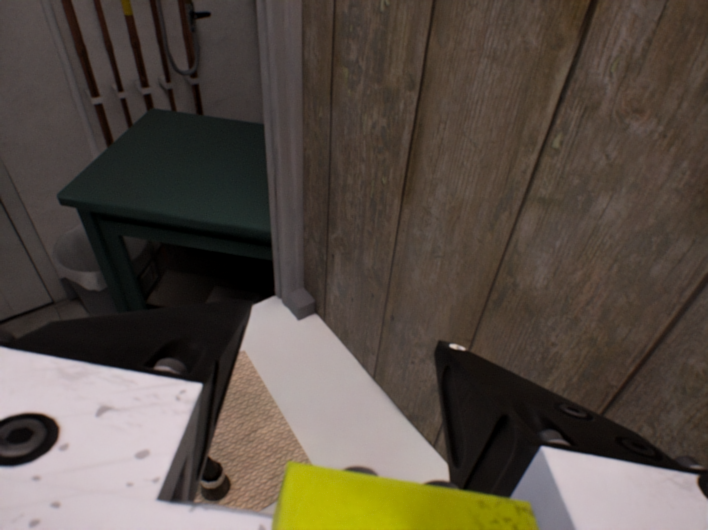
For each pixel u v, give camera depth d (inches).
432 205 15.21
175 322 4.15
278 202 21.90
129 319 3.96
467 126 12.87
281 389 22.79
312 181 21.04
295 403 22.30
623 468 3.18
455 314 16.33
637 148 9.57
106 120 52.58
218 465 18.81
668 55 8.56
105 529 2.05
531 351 14.07
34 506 2.06
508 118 11.74
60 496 2.12
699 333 9.94
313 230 22.77
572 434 3.67
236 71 60.67
